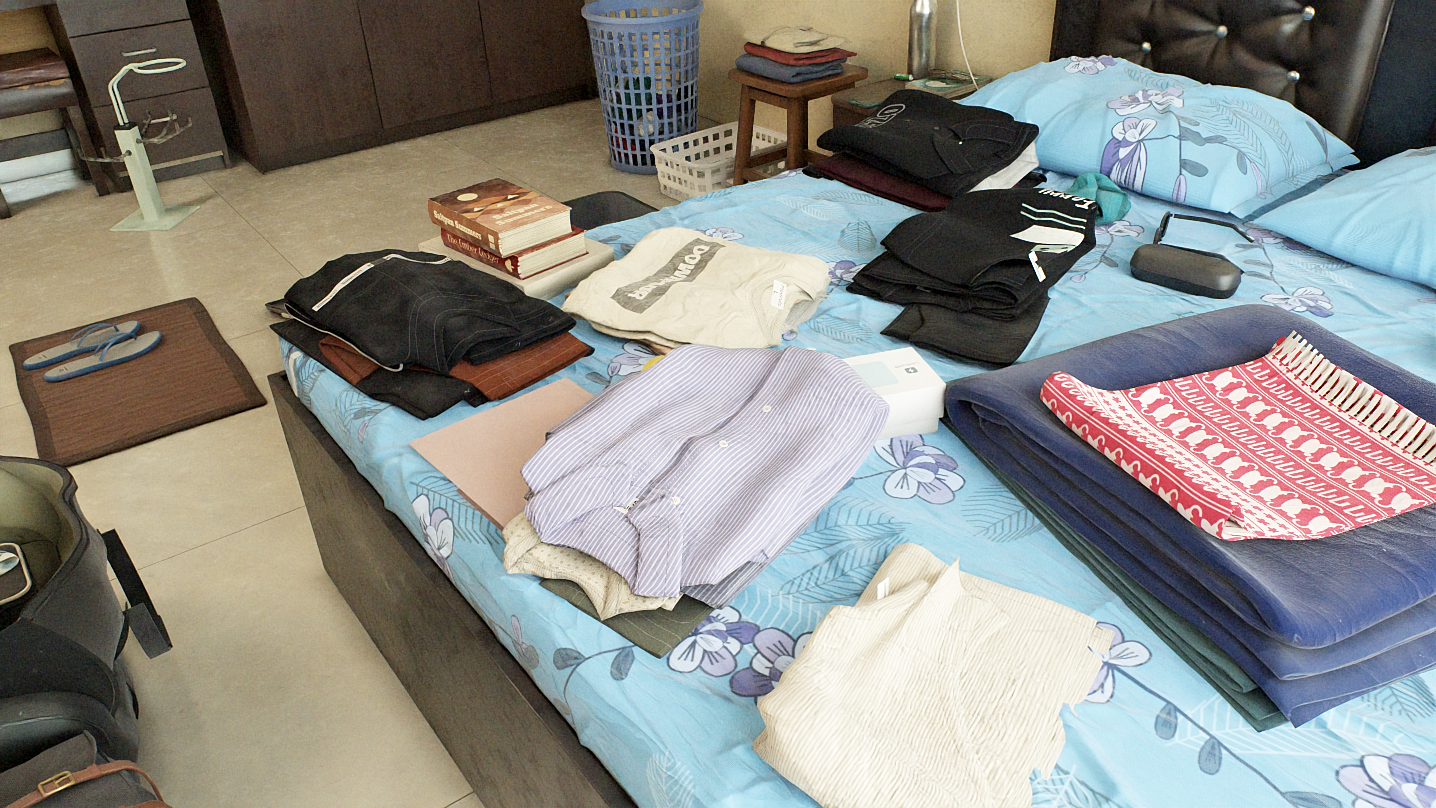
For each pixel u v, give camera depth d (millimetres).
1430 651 960
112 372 2613
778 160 3483
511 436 1359
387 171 3826
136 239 3368
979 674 989
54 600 1413
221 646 1802
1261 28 2130
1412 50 1958
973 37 2846
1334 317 1565
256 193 3684
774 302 1553
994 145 2037
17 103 3463
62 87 3522
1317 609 940
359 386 1479
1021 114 2121
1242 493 1078
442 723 1545
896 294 1647
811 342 1553
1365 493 1071
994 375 1290
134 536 2069
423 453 1334
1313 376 1239
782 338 1569
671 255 1713
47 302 2995
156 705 1694
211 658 1779
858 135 2049
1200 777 896
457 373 1454
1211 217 1888
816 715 879
